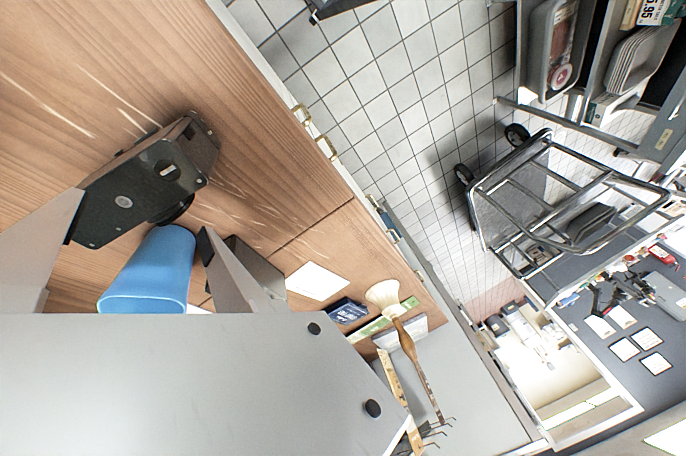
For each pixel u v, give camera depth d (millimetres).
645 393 2274
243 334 64
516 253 2464
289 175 232
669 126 571
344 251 349
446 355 883
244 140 193
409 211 1707
